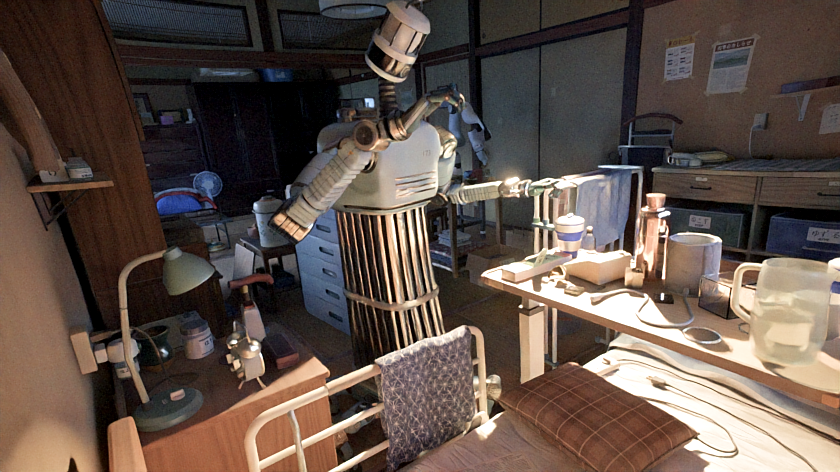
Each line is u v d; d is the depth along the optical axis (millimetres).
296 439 1011
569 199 1833
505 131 4671
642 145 3305
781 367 836
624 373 1480
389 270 1543
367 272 1572
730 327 980
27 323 667
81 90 1566
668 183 2915
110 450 687
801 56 2745
